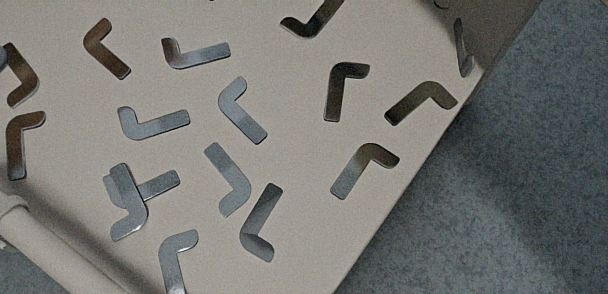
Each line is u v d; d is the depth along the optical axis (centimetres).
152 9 46.7
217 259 40.4
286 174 42.2
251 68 44.9
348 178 41.7
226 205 41.3
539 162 94.0
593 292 87.5
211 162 42.4
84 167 42.7
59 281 33.0
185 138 43.2
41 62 45.4
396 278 88.7
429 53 45.0
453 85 44.1
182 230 41.1
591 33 101.0
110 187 41.8
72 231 41.2
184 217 41.4
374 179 42.0
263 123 43.5
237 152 42.8
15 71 44.9
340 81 44.1
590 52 99.9
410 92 43.7
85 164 42.7
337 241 40.6
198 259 40.4
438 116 43.4
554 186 92.7
